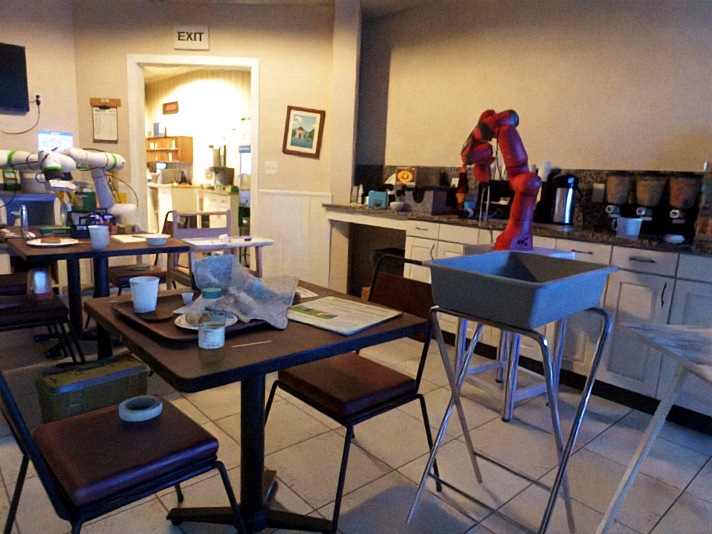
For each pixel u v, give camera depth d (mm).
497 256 1729
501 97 3682
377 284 2022
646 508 1832
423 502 1808
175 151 7616
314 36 4357
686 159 2847
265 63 4421
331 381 1704
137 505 1724
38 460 1023
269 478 1834
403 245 4550
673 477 2038
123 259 4819
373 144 4725
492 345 3193
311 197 4606
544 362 1298
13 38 4194
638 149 3028
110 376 2226
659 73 2909
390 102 4515
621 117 3083
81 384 2134
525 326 1267
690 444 2310
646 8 2930
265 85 4455
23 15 4213
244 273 1636
